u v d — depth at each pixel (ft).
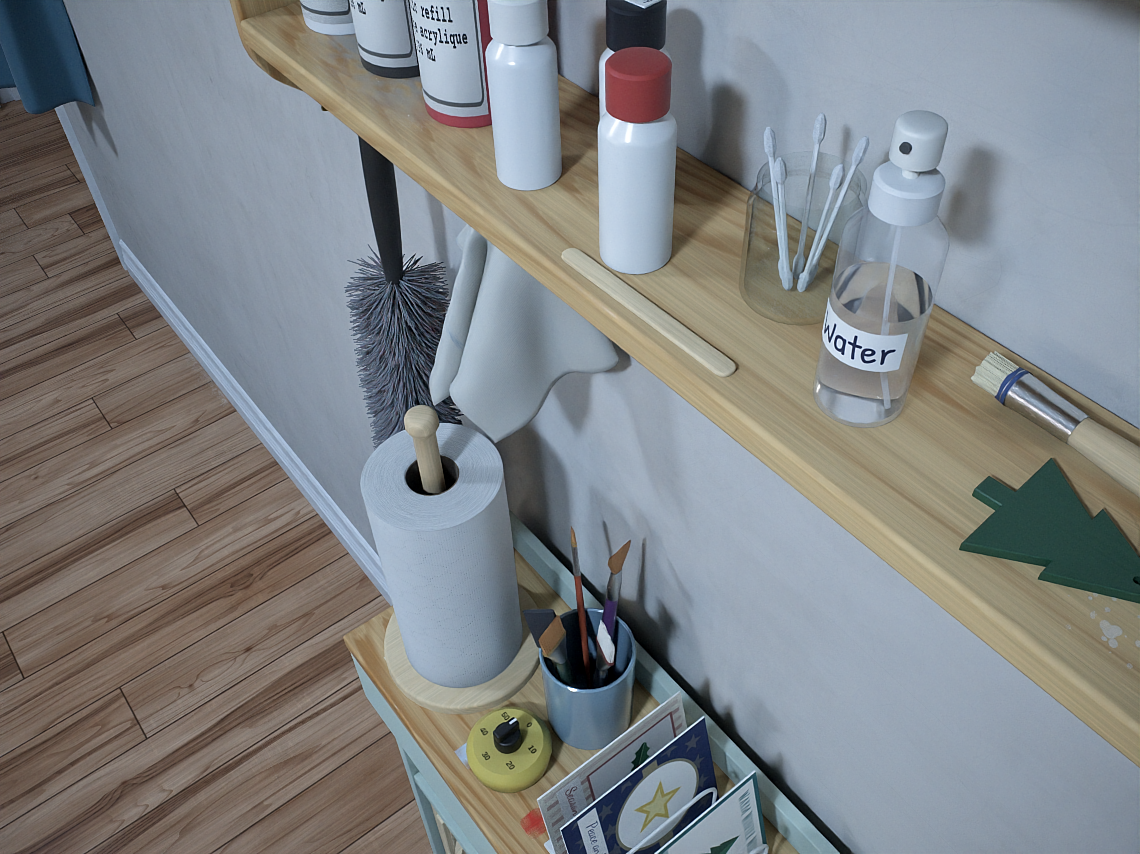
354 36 2.218
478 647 2.950
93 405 7.115
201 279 6.107
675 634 2.957
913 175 1.164
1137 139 1.202
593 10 1.907
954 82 1.363
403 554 2.630
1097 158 1.253
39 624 5.909
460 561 2.649
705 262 1.648
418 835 5.008
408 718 3.063
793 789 2.809
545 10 1.610
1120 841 1.817
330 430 5.255
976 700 1.960
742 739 2.926
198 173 4.936
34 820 5.123
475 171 1.848
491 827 2.832
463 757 2.972
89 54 5.655
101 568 6.165
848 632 2.210
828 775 2.602
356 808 5.110
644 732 2.666
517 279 2.148
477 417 2.351
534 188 1.795
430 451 2.558
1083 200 1.294
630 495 2.762
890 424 1.396
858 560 2.055
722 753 2.856
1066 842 1.943
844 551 2.079
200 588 6.042
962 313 1.538
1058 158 1.294
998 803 2.062
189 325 7.181
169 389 7.198
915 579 1.273
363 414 4.585
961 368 1.465
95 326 7.687
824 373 1.371
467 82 1.877
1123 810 1.772
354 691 5.550
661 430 2.454
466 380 2.289
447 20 1.796
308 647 5.746
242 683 5.606
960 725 2.040
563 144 1.899
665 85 1.429
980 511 1.290
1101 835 1.851
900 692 2.158
